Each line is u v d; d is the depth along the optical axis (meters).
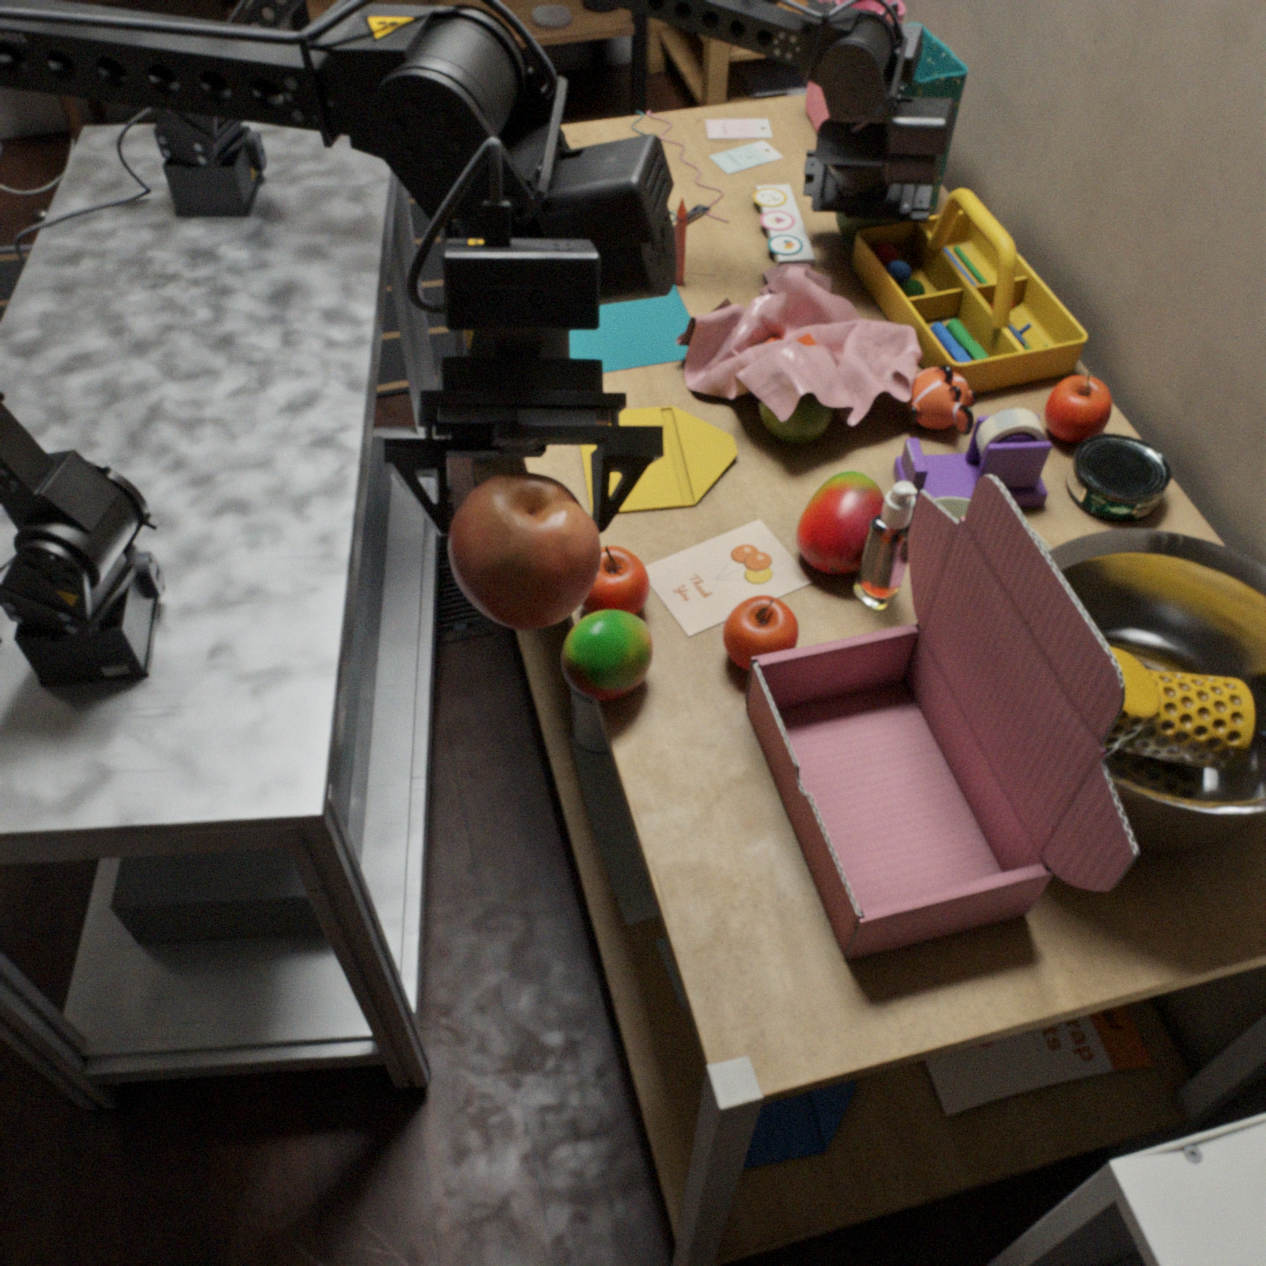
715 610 1.001
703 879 0.846
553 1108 1.460
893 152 1.129
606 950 1.358
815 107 1.477
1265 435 1.004
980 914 0.803
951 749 0.892
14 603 0.942
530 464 1.111
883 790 0.890
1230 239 0.998
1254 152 0.953
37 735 0.978
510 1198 1.396
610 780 1.498
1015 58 1.251
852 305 1.242
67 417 1.222
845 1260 1.358
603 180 0.567
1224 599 0.889
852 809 0.880
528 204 0.570
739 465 1.113
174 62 0.571
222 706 0.998
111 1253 1.356
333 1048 1.363
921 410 1.117
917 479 1.052
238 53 0.565
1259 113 0.940
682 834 0.869
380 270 1.393
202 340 1.302
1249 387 1.011
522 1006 1.540
